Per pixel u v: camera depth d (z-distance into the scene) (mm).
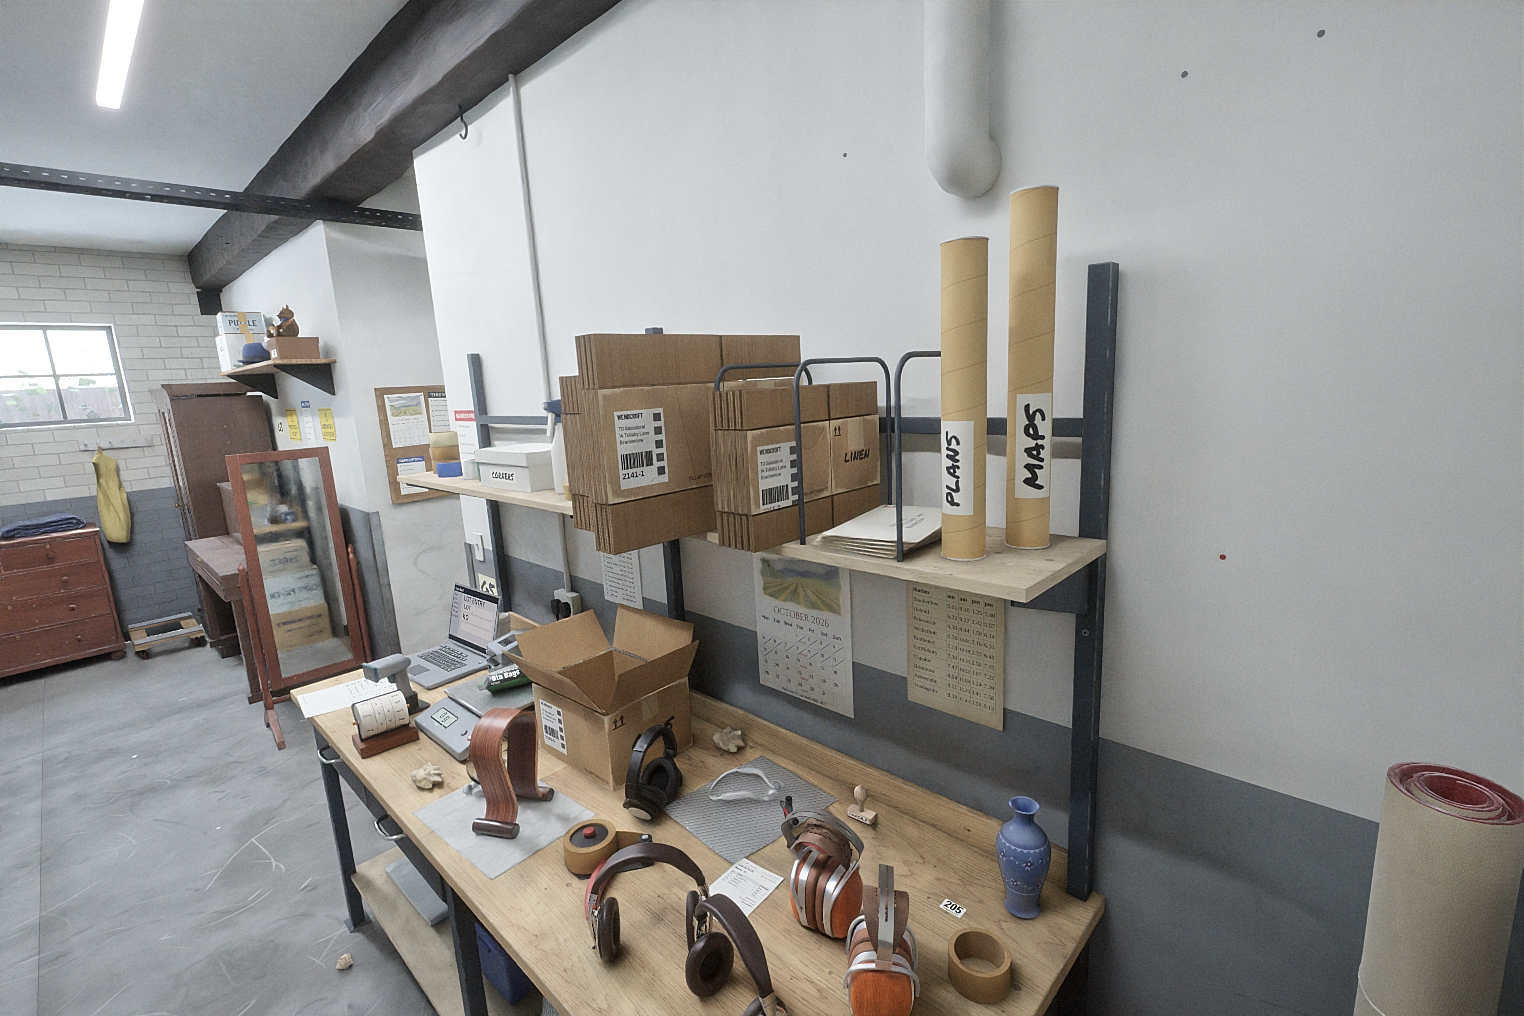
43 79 2514
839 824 1155
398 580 4001
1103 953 1241
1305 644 953
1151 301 1012
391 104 2340
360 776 1756
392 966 2242
